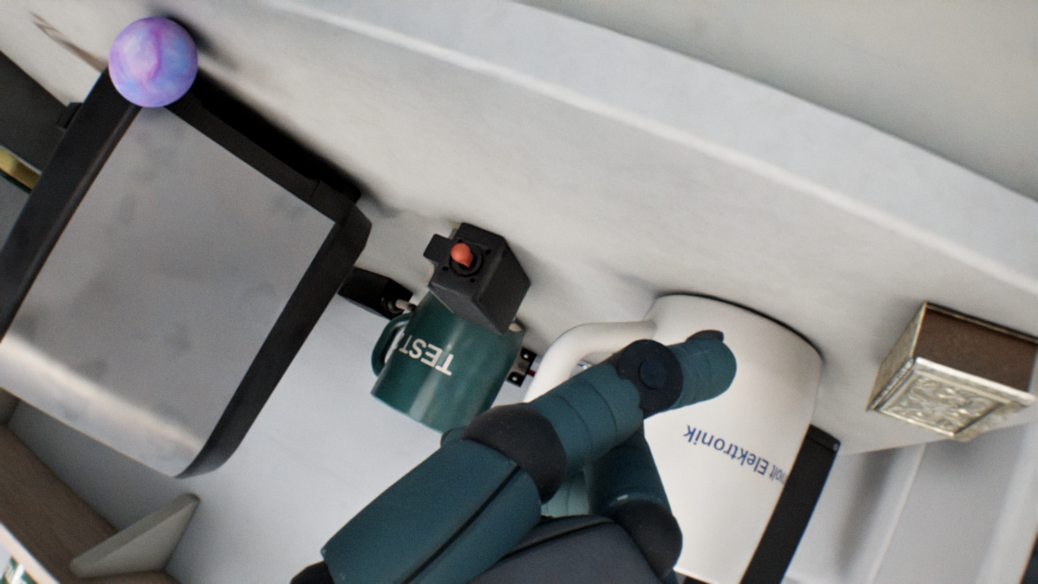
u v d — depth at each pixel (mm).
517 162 213
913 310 161
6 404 691
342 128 270
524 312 428
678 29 189
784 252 173
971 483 250
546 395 113
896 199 135
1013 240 125
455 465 97
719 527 195
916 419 182
